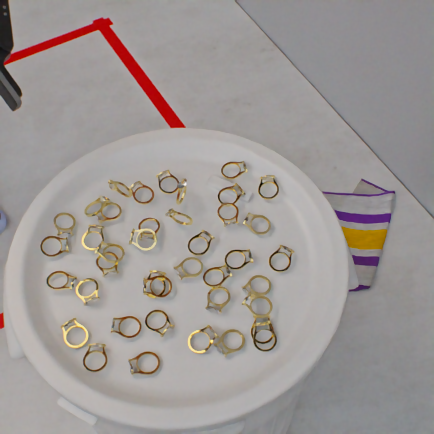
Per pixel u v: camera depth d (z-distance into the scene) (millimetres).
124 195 659
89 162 673
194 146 690
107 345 579
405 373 933
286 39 1255
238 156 683
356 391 919
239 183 675
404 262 1031
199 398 547
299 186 655
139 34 1322
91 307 599
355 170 1131
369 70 1057
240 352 575
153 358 572
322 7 1099
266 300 592
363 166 1135
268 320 585
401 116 1035
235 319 592
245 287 603
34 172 1134
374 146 1143
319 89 1226
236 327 588
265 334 584
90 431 892
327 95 1210
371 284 1010
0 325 977
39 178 1126
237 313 595
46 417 903
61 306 600
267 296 604
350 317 981
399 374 932
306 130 1181
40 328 578
